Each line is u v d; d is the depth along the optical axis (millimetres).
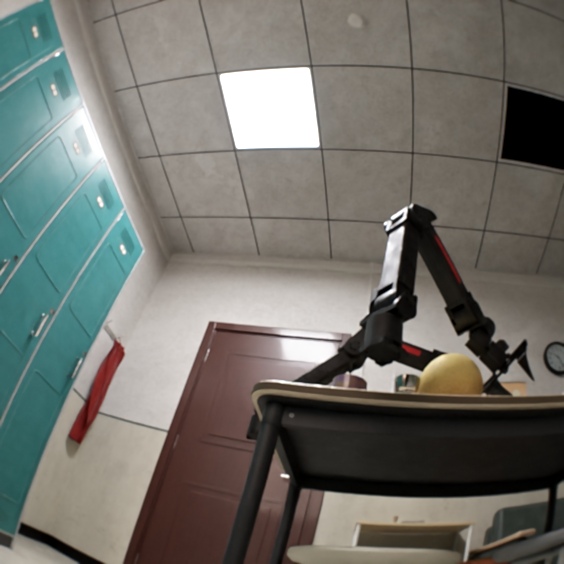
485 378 2371
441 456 814
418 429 666
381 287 707
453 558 444
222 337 2997
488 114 2051
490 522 1706
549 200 2312
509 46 1645
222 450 2396
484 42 1702
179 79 2420
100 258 1921
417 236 812
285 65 2209
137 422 2609
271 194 2994
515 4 1394
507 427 618
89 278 1847
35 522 1916
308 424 717
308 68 2194
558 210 2335
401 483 1015
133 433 2553
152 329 3155
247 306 3158
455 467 860
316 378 1076
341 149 2567
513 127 2045
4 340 1324
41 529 1955
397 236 800
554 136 1949
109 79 2487
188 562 1891
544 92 1756
